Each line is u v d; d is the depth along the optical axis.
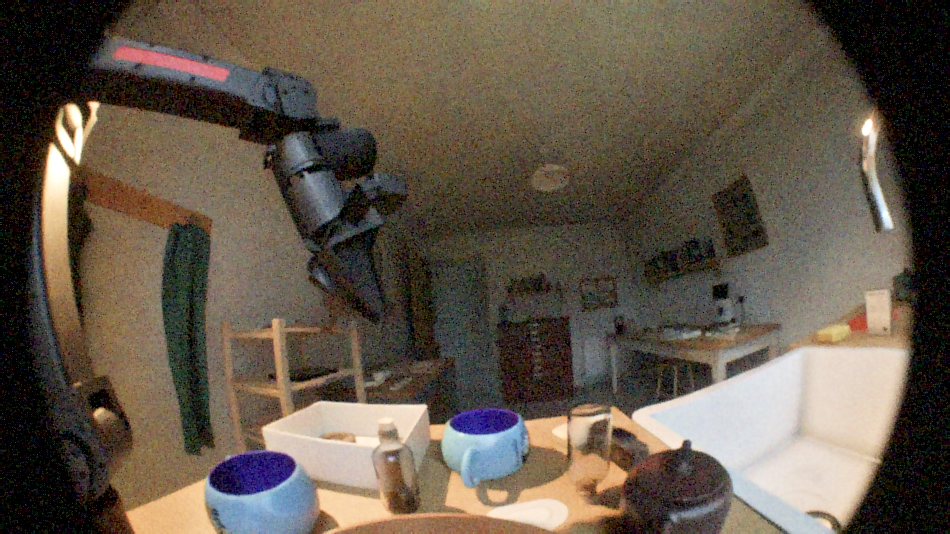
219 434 0.579
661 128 1.370
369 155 0.249
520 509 0.178
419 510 0.185
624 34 0.713
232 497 0.091
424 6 0.641
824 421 0.165
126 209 0.301
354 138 0.228
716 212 1.527
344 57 0.819
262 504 0.101
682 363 1.717
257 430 0.674
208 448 0.508
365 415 0.369
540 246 3.618
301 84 0.169
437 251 3.789
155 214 0.414
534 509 0.173
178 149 0.465
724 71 0.696
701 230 1.791
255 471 0.159
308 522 0.122
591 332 3.375
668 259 2.263
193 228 0.534
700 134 1.319
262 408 0.842
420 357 2.351
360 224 0.190
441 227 3.332
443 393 3.790
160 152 0.392
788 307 0.875
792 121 0.557
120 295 0.300
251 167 0.869
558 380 2.910
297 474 0.146
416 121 1.397
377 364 2.102
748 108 0.846
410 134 1.515
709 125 1.189
